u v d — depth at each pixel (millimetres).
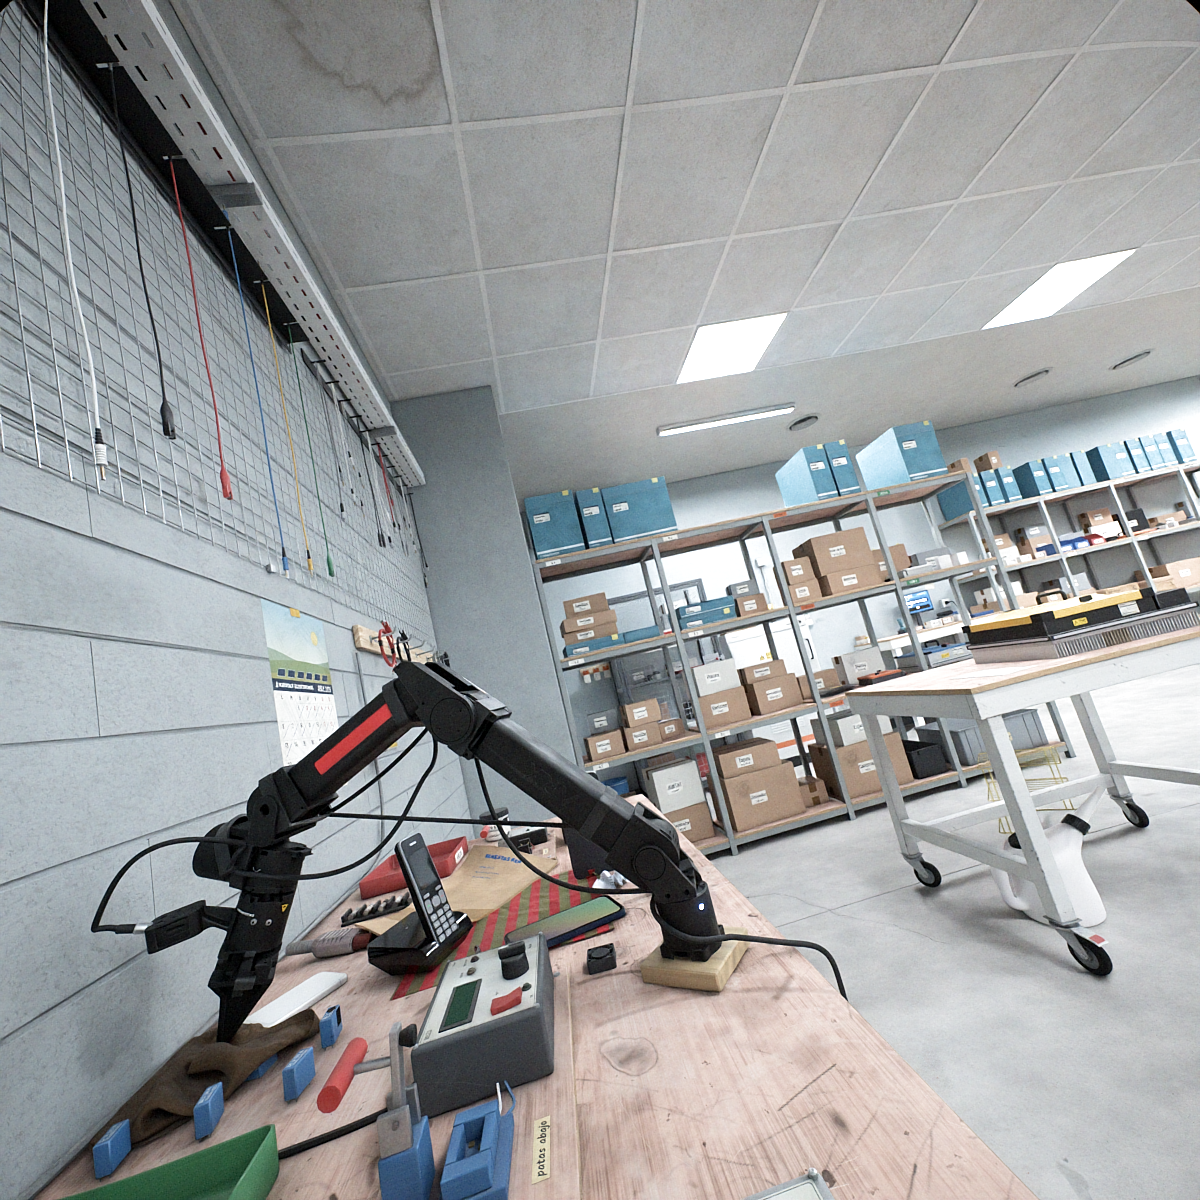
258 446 1262
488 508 3086
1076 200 2931
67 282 786
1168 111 2505
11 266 697
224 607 971
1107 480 5603
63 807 593
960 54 2004
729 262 2700
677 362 3471
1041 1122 1159
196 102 1126
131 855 663
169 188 1114
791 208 2469
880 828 2904
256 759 965
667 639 3209
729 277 2806
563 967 633
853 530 3516
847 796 3147
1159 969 1502
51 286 753
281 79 1586
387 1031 594
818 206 2498
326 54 1554
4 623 577
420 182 1946
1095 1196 1001
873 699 2154
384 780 1609
